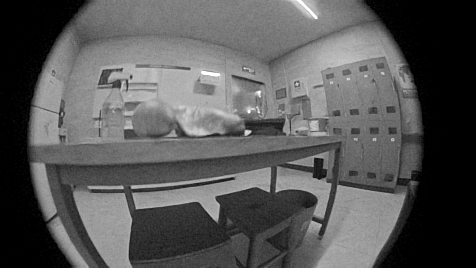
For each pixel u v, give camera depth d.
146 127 0.179
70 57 0.791
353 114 1.213
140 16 1.171
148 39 1.701
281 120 0.377
